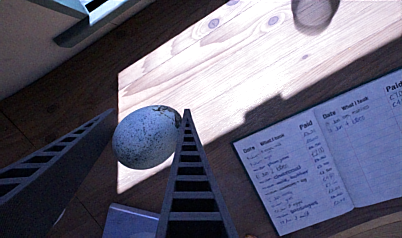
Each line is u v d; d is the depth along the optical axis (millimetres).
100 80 426
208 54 413
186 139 125
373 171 444
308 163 443
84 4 305
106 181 471
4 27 246
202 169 98
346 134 429
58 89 431
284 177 451
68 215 489
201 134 446
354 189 454
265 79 421
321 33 403
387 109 419
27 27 262
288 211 468
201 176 90
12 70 343
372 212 476
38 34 286
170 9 398
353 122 424
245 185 468
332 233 488
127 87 429
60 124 446
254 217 484
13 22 245
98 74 425
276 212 469
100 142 144
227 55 413
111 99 434
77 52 414
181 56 415
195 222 70
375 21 398
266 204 466
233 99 430
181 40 409
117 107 437
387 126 426
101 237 500
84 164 125
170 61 417
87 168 128
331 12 395
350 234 1511
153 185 471
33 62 352
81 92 432
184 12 399
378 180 448
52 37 310
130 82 426
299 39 405
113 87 429
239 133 445
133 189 474
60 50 364
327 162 443
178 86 427
